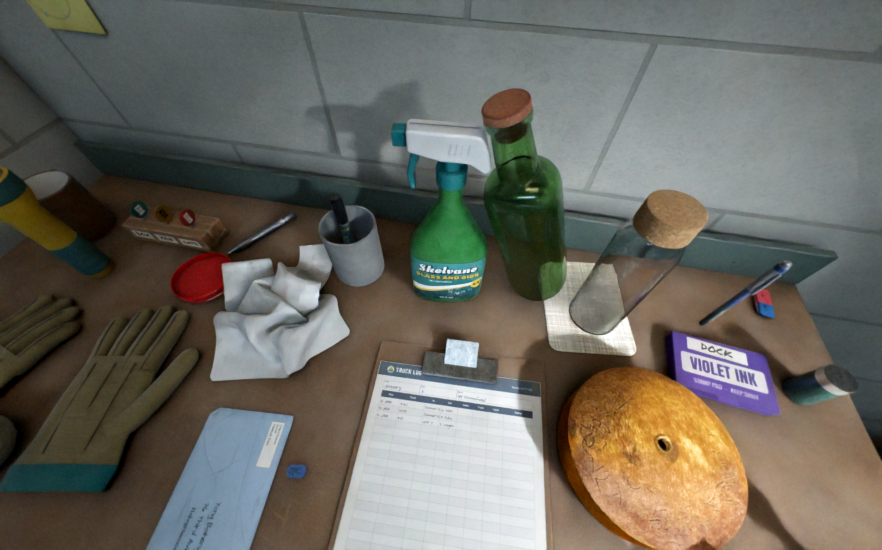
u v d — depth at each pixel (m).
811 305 0.608
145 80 0.517
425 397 0.421
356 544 0.337
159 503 0.360
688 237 0.311
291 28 0.412
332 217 0.486
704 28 0.332
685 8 0.323
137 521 0.351
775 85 0.357
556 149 0.468
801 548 0.342
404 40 0.397
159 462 0.383
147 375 0.420
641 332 0.482
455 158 0.317
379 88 0.450
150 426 0.405
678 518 0.309
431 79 0.426
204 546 0.336
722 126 0.400
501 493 0.363
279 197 0.621
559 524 0.352
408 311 0.499
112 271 0.538
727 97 0.375
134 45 0.474
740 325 0.489
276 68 0.457
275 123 0.531
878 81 0.337
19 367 0.428
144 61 0.491
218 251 0.564
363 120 0.494
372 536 0.341
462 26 0.373
